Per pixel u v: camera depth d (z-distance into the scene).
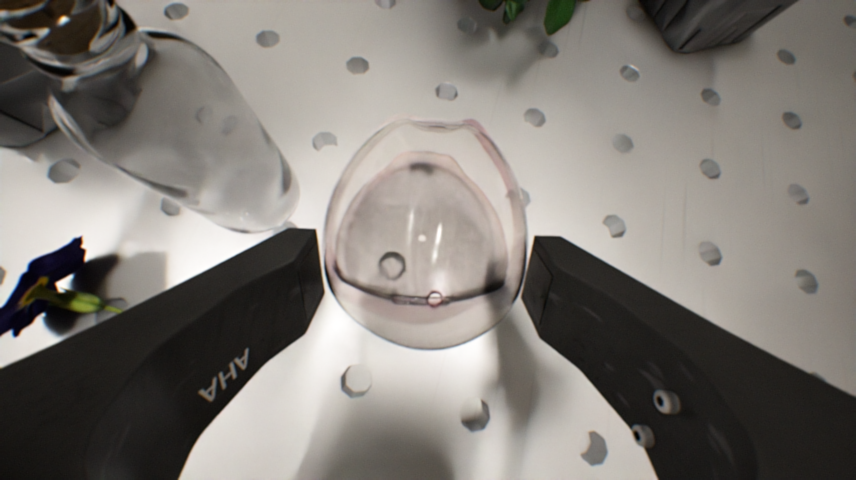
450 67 0.173
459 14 0.184
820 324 0.151
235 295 0.067
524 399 0.129
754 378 0.052
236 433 0.116
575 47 0.186
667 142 0.172
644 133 0.173
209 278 0.070
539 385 0.131
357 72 0.179
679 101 0.181
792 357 0.145
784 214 0.166
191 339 0.059
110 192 0.137
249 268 0.075
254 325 0.074
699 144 0.174
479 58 0.177
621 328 0.069
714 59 0.193
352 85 0.164
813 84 0.195
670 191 0.164
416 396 0.125
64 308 0.123
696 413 0.053
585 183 0.160
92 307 0.116
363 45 0.172
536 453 0.124
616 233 0.162
